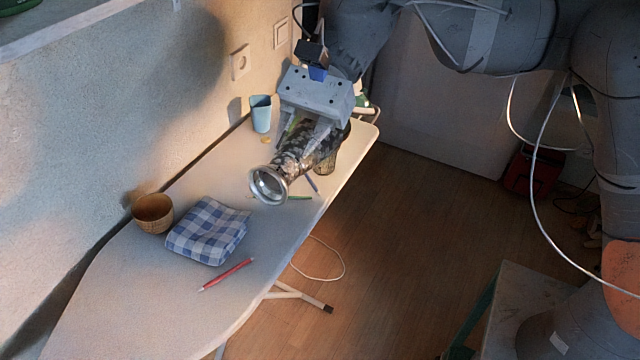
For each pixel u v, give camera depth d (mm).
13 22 538
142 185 1053
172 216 975
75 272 961
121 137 932
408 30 2155
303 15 1658
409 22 2127
